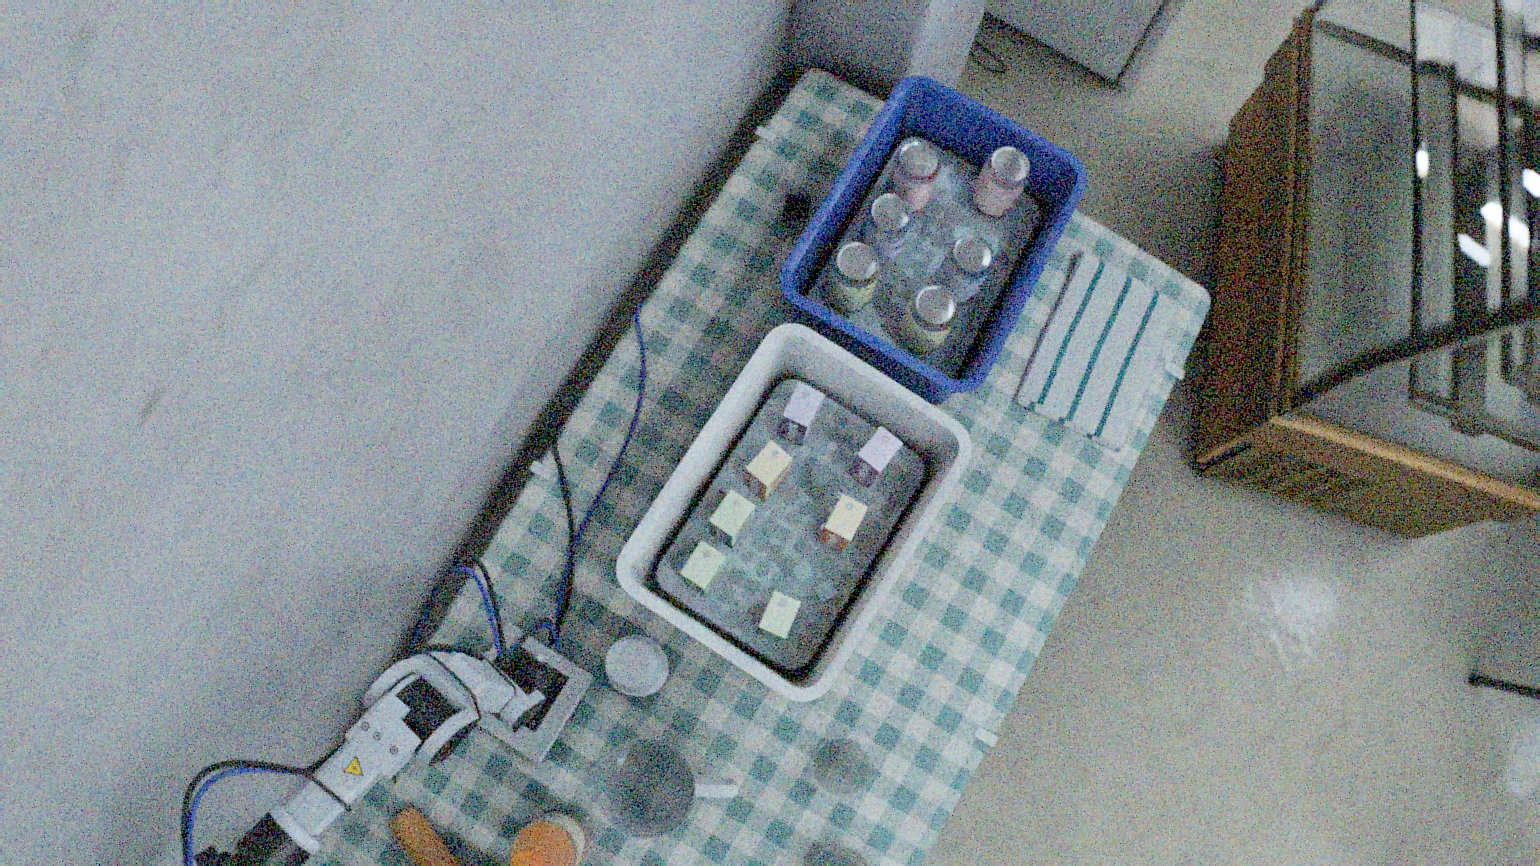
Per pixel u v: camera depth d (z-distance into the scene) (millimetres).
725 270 1488
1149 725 2135
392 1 661
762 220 1503
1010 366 1477
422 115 787
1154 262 1513
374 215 808
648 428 1447
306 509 980
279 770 873
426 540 1351
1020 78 2382
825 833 1363
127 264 569
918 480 1395
